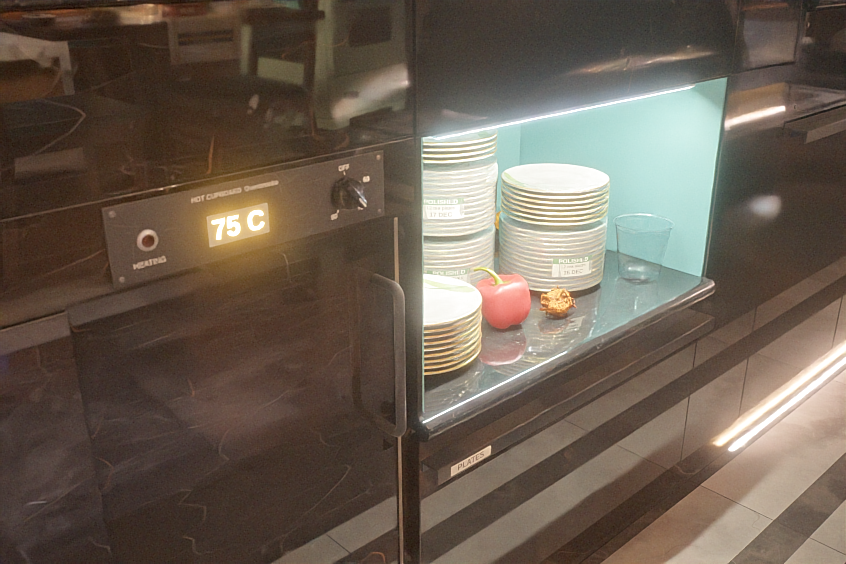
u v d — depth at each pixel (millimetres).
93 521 730
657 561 1383
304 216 796
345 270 882
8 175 603
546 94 994
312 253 845
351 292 896
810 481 1587
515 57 939
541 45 964
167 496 804
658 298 1324
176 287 749
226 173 730
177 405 784
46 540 703
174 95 674
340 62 778
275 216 773
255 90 724
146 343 744
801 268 1697
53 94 610
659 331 1350
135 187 673
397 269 933
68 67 612
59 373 671
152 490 790
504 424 1096
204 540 850
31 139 608
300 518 936
